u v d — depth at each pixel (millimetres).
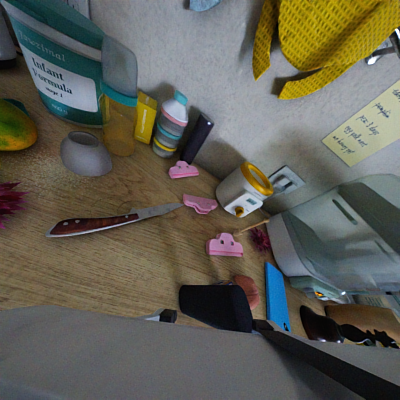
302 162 368
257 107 296
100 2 224
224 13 208
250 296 223
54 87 200
